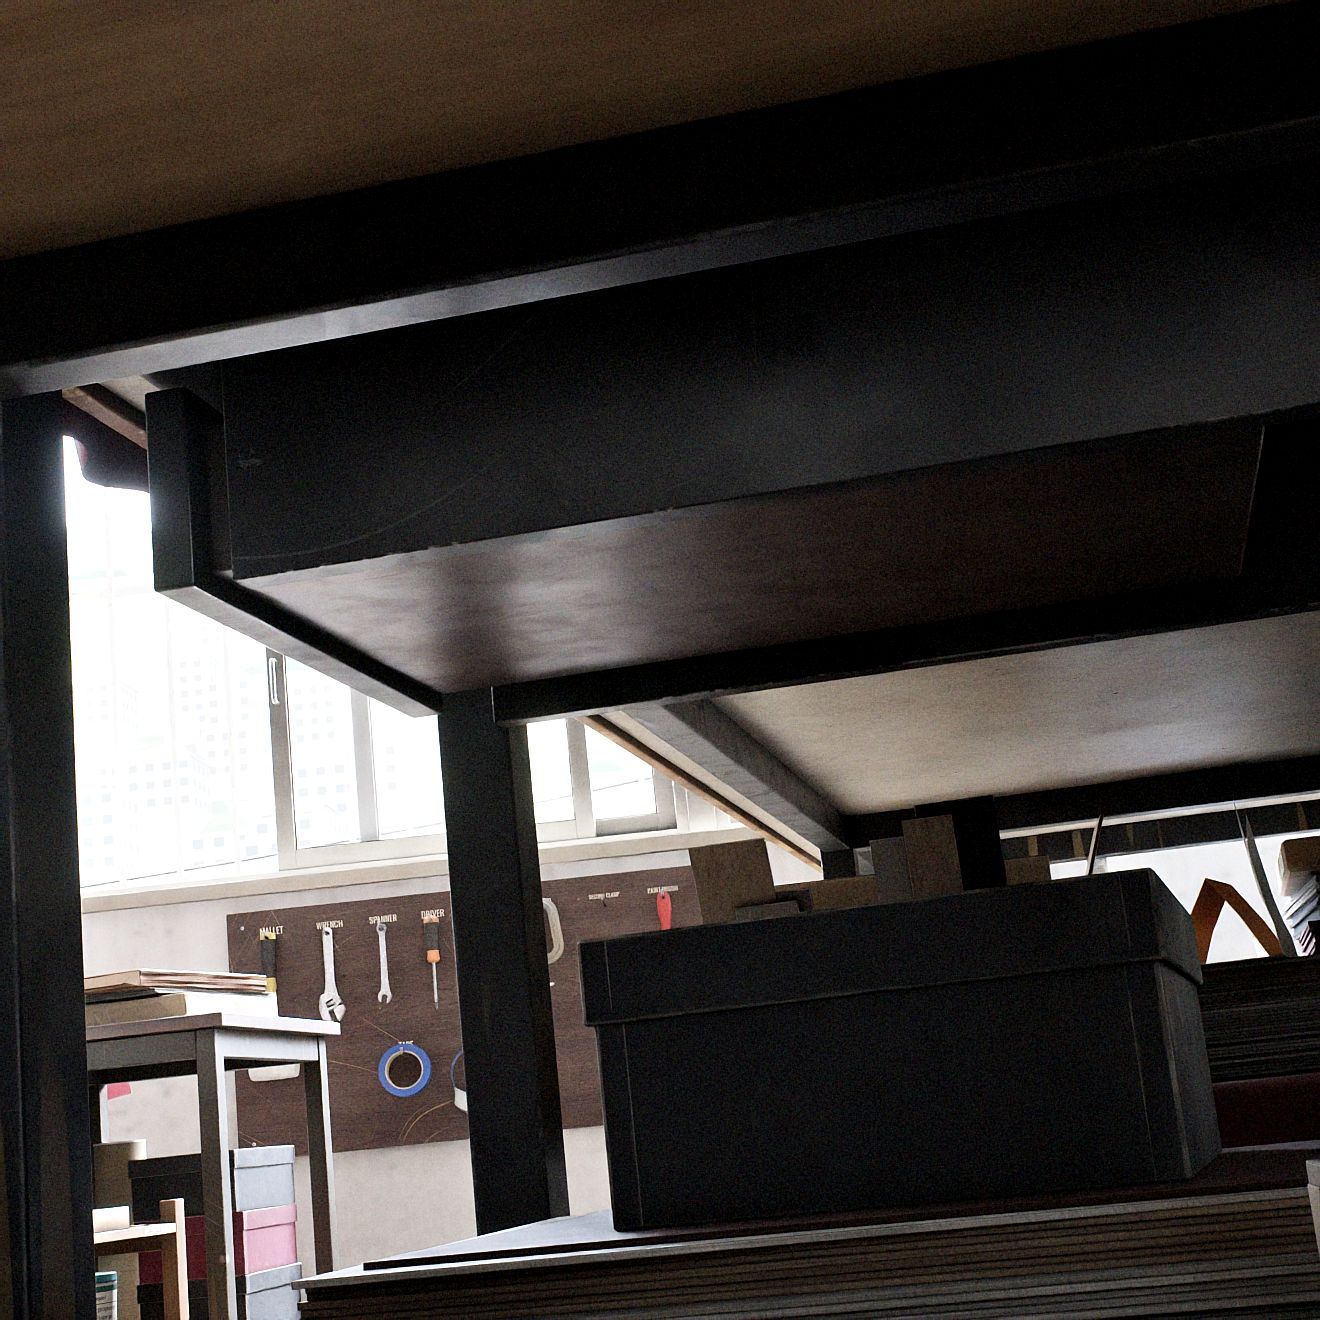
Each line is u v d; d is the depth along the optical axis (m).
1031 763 2.245
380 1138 4.517
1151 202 0.721
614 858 4.652
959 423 0.721
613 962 0.730
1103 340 0.715
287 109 0.467
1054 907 0.689
